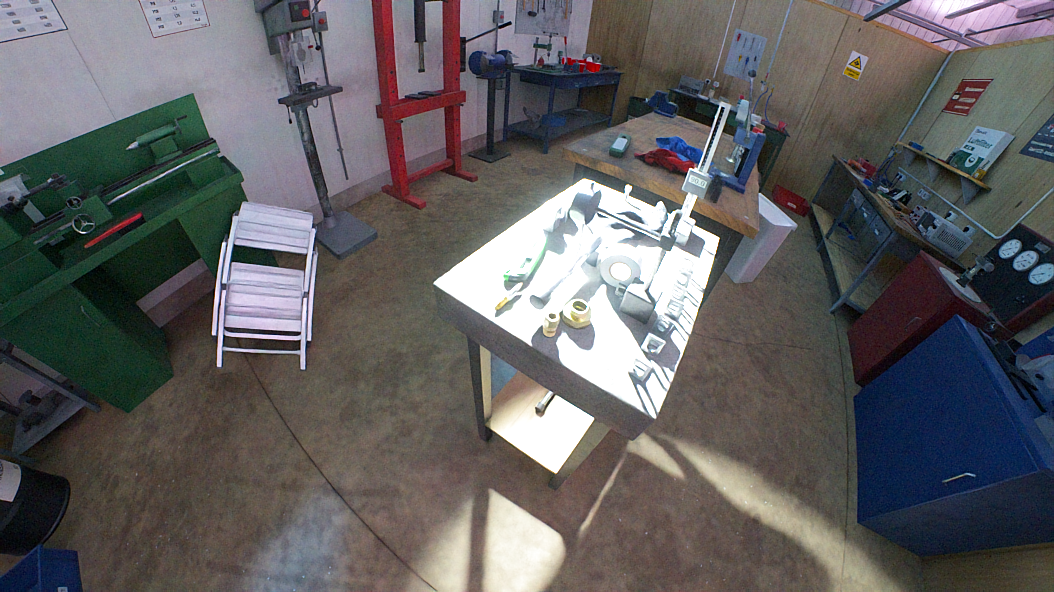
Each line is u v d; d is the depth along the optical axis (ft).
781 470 3.710
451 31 6.252
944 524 1.926
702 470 3.811
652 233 1.557
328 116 6.043
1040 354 1.747
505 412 3.644
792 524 3.102
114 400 2.887
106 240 2.624
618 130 4.547
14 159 1.614
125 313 3.184
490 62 8.003
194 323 4.710
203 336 4.544
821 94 8.246
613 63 12.836
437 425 4.133
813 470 3.645
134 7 2.041
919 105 5.920
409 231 7.175
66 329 2.117
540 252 2.177
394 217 7.566
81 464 2.368
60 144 1.963
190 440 3.218
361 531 3.005
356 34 5.368
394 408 4.231
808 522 3.081
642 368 1.615
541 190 8.989
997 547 1.475
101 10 1.748
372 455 3.712
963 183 3.673
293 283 4.517
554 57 11.628
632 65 12.402
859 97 7.320
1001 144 2.816
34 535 1.457
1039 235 2.017
